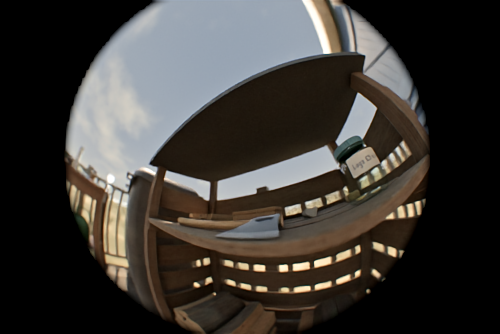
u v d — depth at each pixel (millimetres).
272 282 253
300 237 73
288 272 260
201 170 531
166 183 472
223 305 116
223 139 328
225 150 391
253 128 303
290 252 67
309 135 376
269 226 127
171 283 151
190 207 503
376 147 150
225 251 93
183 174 548
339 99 206
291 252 66
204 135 294
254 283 276
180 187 556
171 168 452
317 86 178
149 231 222
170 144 292
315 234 67
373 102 94
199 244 112
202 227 236
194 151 359
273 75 160
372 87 76
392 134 78
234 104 217
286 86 184
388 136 94
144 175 360
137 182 324
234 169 587
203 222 239
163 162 385
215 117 242
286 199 460
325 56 107
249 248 86
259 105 229
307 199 409
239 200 580
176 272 217
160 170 380
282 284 228
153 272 121
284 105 235
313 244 61
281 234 110
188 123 237
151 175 402
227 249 94
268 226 128
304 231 93
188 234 130
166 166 424
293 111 255
